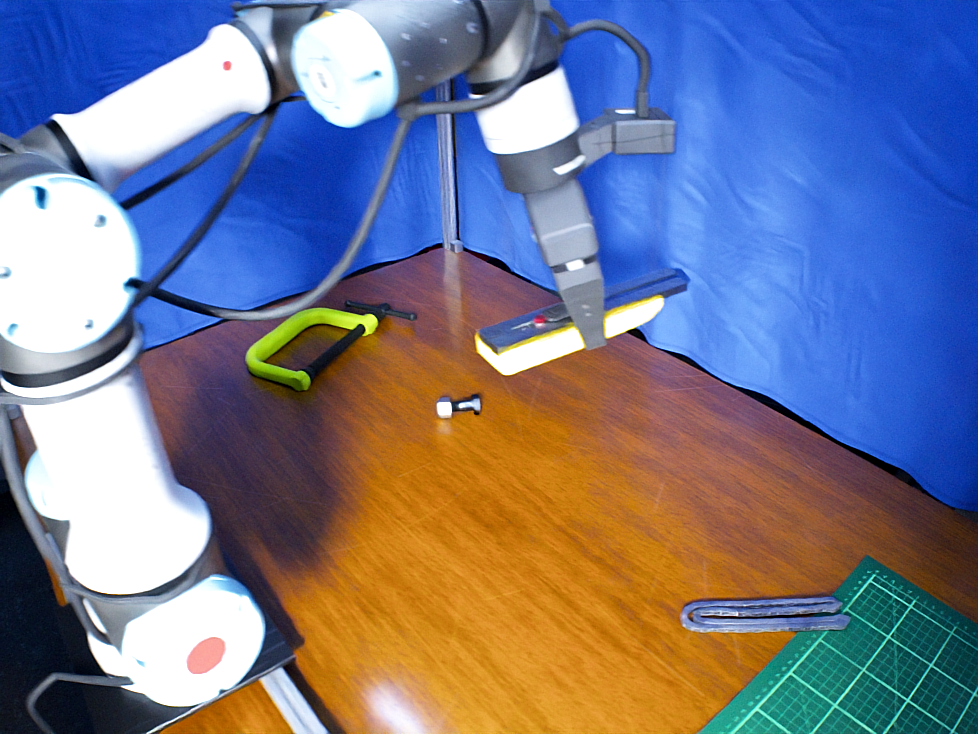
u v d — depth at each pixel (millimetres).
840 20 633
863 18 610
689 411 881
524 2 391
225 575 407
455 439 844
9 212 234
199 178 986
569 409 890
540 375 956
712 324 924
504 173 464
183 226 999
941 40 551
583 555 687
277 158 1048
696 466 793
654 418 871
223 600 383
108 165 357
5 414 299
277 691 536
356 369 976
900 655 557
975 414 658
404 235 1265
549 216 445
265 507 748
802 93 701
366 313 1111
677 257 926
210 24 891
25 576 1639
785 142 740
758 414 872
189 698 388
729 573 659
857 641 576
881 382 752
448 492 767
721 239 864
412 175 1228
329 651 595
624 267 1025
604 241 1025
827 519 712
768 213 792
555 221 443
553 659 587
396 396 920
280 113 1015
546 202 449
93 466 319
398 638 608
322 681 568
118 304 283
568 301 473
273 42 396
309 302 466
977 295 625
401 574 671
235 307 1119
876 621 592
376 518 735
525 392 923
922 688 525
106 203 263
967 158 581
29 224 241
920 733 488
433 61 364
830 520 711
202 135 961
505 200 1186
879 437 780
